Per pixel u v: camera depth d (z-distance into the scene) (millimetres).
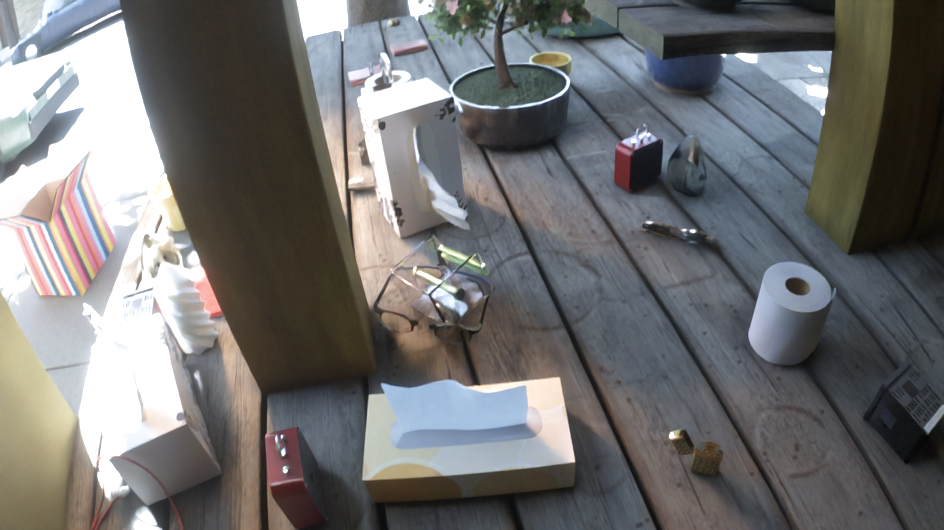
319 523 617
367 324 827
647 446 683
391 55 1837
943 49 700
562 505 632
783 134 1261
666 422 707
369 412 693
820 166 946
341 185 1215
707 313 847
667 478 644
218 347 867
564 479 639
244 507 644
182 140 557
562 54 1451
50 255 2101
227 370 828
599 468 666
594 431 708
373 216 1114
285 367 768
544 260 974
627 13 848
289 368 771
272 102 561
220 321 914
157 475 622
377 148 975
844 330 785
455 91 1287
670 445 679
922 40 682
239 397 786
